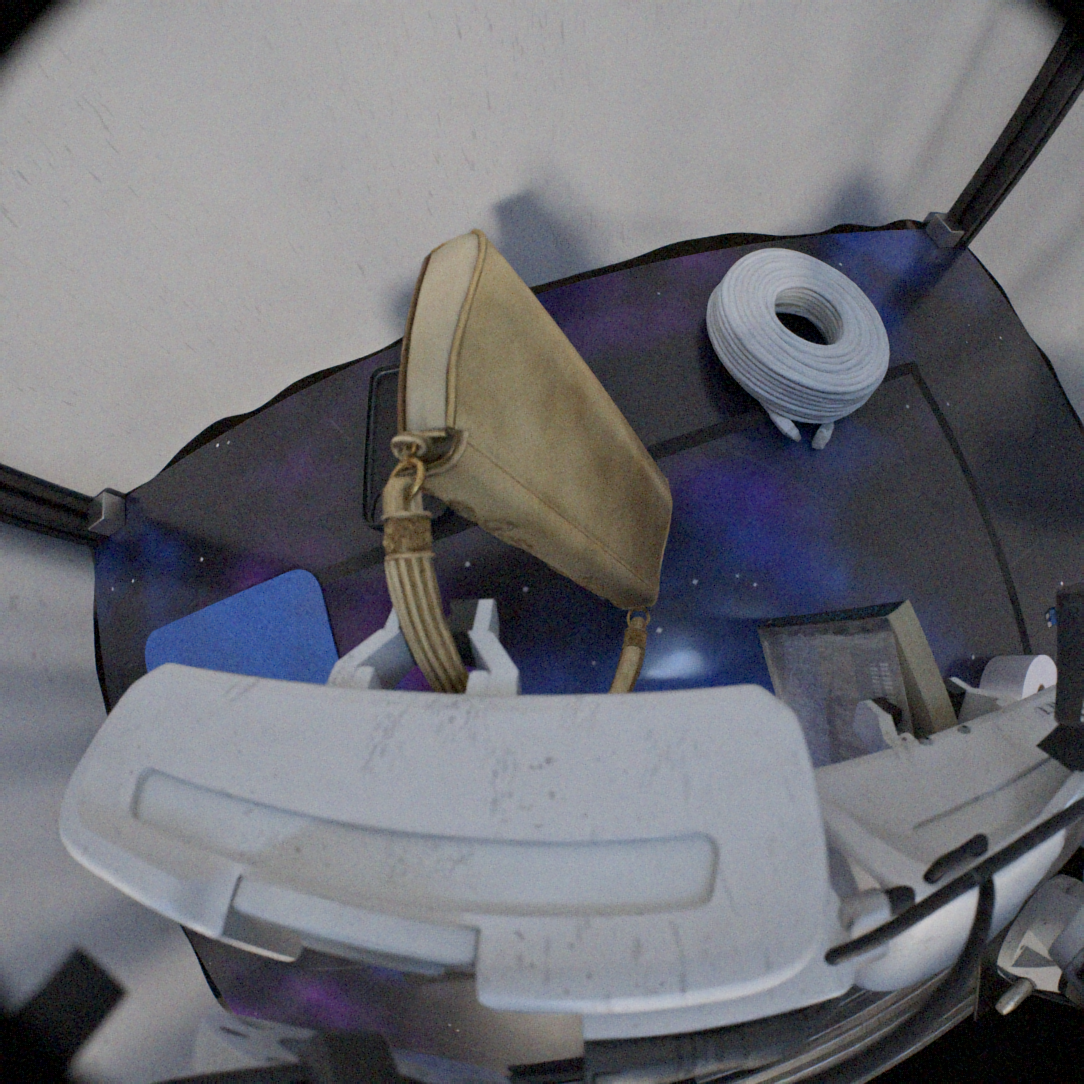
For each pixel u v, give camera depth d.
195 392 0.347
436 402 0.135
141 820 0.070
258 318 0.310
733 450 0.353
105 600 0.373
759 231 0.403
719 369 0.370
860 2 0.125
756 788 0.081
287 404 0.399
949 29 0.123
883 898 0.062
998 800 0.081
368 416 0.378
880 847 0.078
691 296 0.390
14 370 0.188
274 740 0.093
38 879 0.156
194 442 0.649
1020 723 0.106
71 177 0.115
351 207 0.257
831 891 0.068
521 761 0.092
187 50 0.094
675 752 0.091
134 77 0.087
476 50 0.169
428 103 0.201
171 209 0.179
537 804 0.083
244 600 0.354
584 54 0.188
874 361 0.304
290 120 0.173
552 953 0.057
